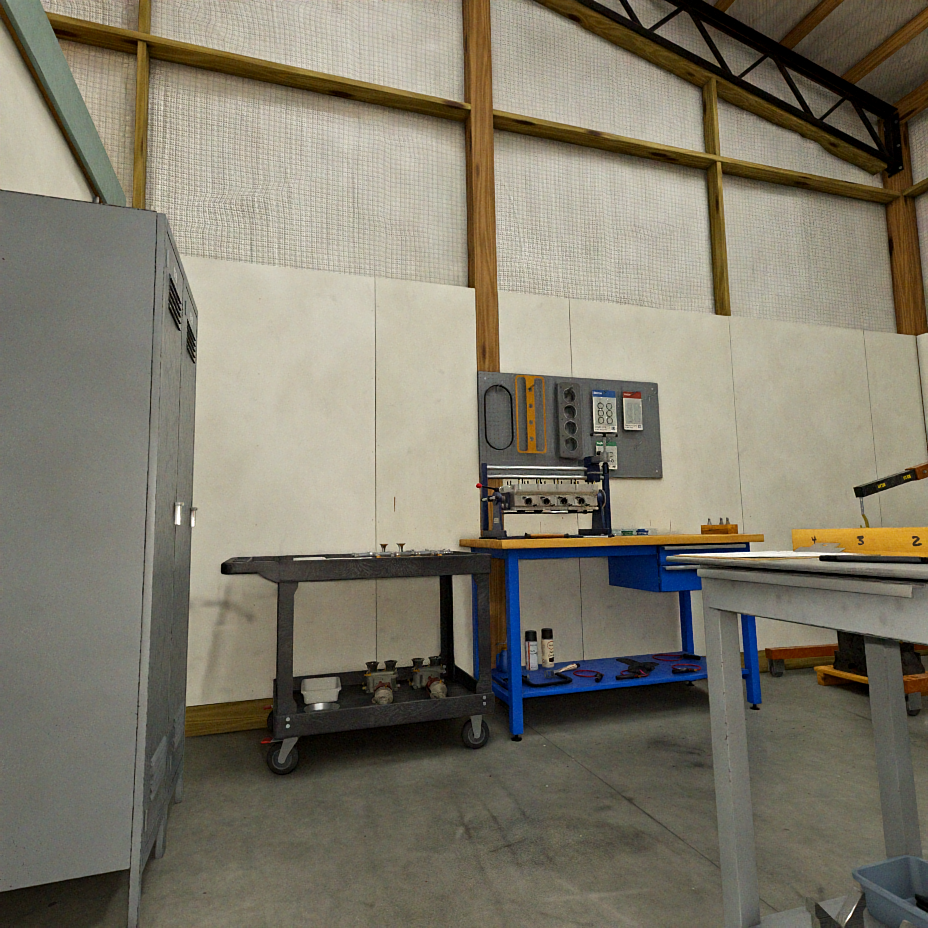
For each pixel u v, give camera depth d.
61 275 1.547
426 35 3.756
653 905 1.508
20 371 1.495
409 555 2.845
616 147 4.054
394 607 3.181
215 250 3.226
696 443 3.891
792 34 4.469
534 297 3.646
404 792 2.177
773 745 2.584
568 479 3.338
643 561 3.113
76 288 1.554
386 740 2.722
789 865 1.677
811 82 4.767
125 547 1.522
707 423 3.935
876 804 2.035
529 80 3.958
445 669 3.166
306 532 3.086
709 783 2.211
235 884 1.633
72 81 2.203
